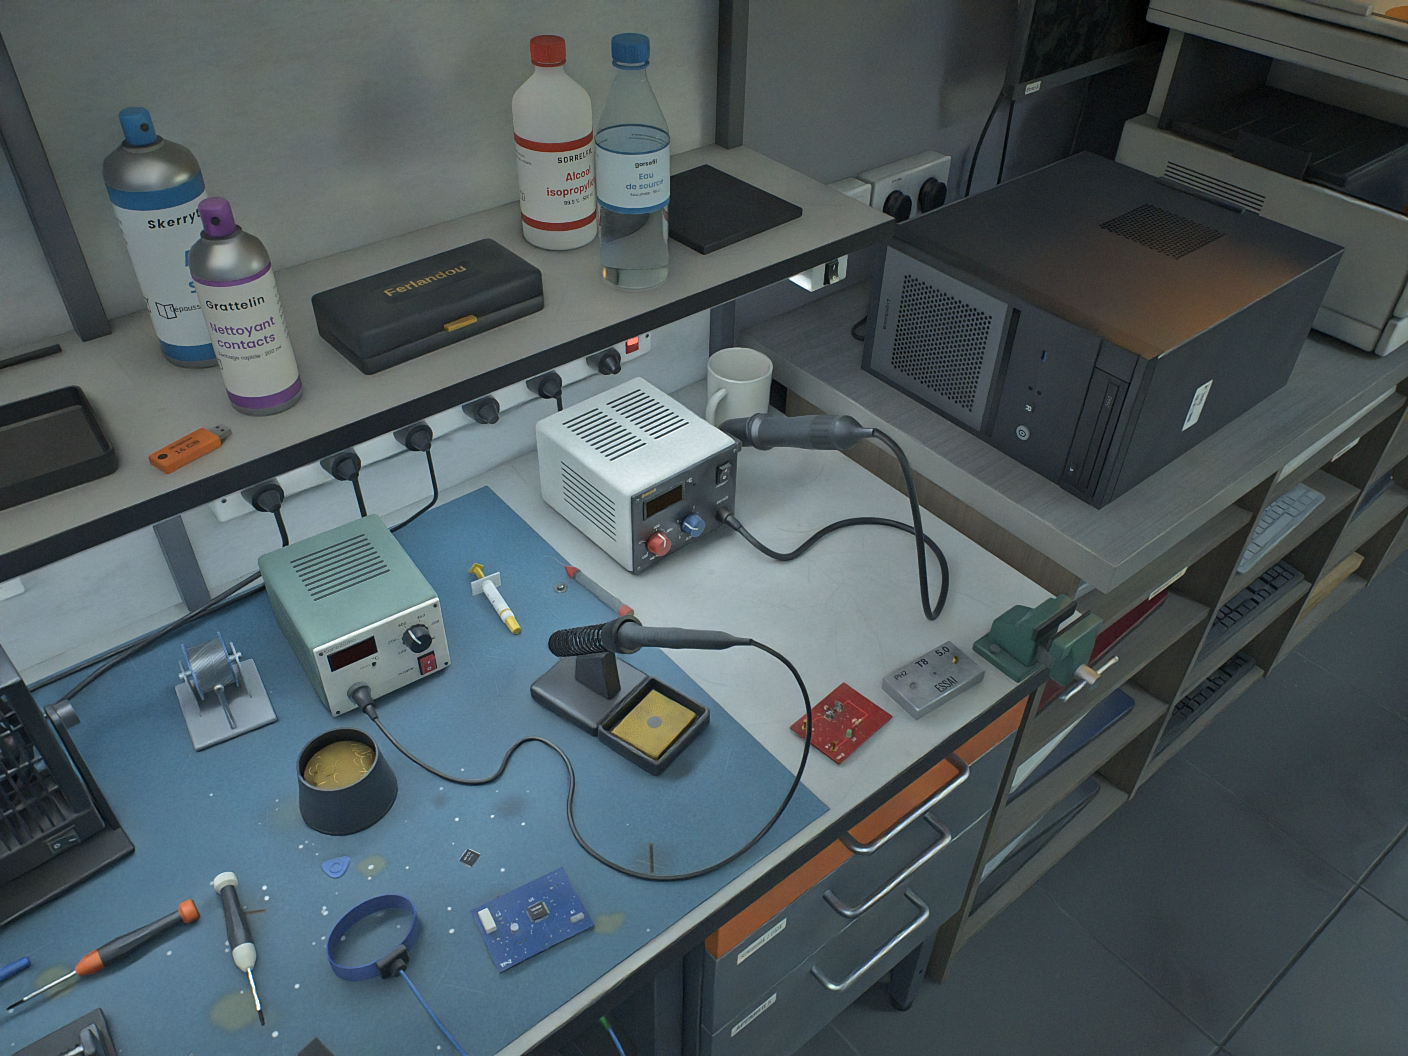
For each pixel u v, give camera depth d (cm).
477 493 128.4
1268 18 138.0
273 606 107.4
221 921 86.9
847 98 139.3
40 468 78.4
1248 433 133.4
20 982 82.7
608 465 114.4
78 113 85.6
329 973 83.9
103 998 82.0
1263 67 166.8
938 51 145.7
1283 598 201.8
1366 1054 171.8
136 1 84.2
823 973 119.8
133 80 86.8
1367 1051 172.1
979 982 179.1
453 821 94.4
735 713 104.6
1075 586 121.8
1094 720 175.1
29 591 103.3
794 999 122.0
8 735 79.4
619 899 89.3
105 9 83.2
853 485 131.7
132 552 108.0
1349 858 198.6
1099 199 138.2
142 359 90.0
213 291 77.4
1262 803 207.3
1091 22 147.5
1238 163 150.1
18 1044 79.3
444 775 97.5
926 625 114.2
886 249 129.9
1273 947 185.1
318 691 102.4
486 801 96.1
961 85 152.4
